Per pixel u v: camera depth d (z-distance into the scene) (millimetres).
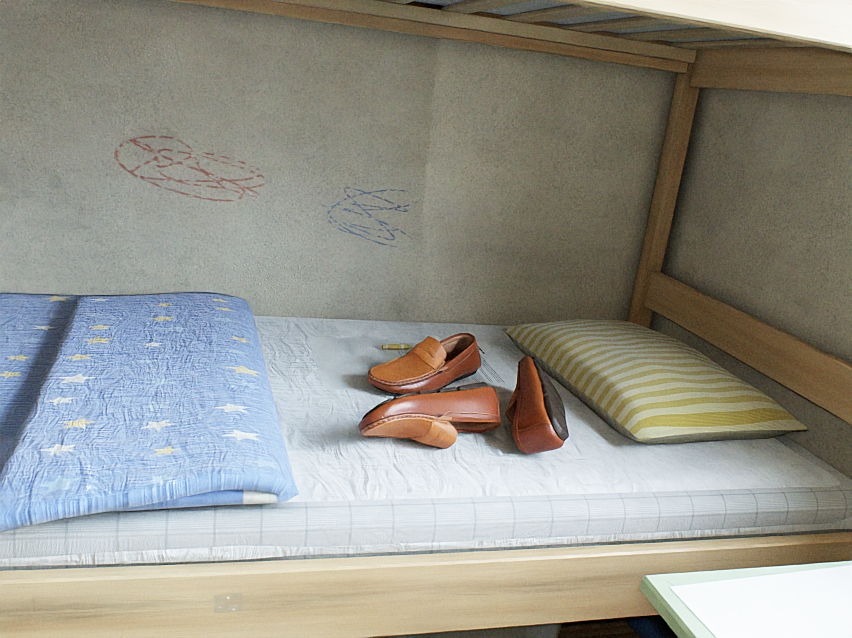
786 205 1624
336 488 1061
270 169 1767
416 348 1470
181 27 1628
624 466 1235
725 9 894
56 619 930
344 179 1816
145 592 948
